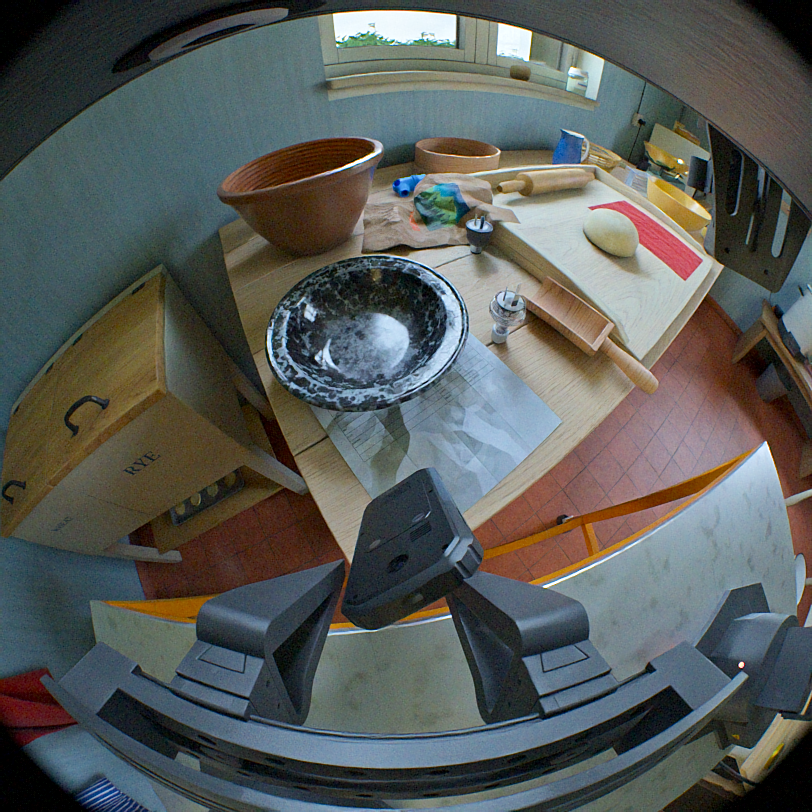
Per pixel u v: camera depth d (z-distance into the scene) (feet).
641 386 0.983
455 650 0.568
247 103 1.195
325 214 1.175
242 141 1.424
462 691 0.505
